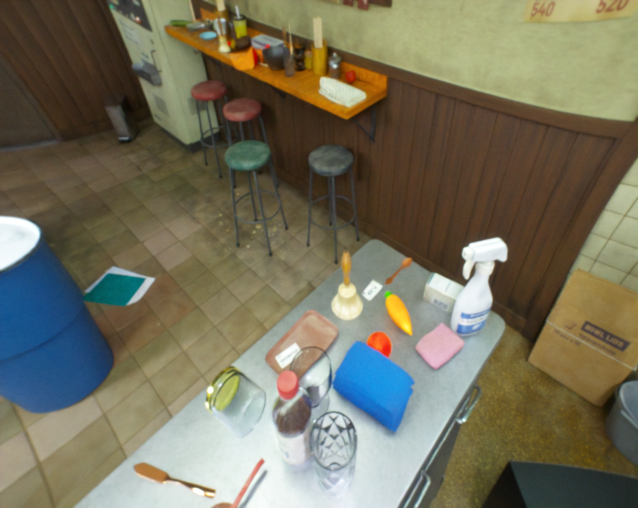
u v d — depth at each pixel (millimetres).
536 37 1434
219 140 3650
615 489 1120
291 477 664
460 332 845
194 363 1968
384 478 660
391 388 705
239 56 2362
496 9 1484
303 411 605
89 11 3451
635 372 1748
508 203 1774
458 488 1547
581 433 1704
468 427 1709
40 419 1826
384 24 1841
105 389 1892
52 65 3412
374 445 697
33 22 3294
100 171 3285
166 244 2624
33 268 1512
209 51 2486
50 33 3356
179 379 1907
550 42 1414
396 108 1995
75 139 3654
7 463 1726
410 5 1711
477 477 1574
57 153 3470
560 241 1685
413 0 1692
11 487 1667
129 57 3722
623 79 1341
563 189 1582
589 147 1463
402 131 2031
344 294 876
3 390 1688
